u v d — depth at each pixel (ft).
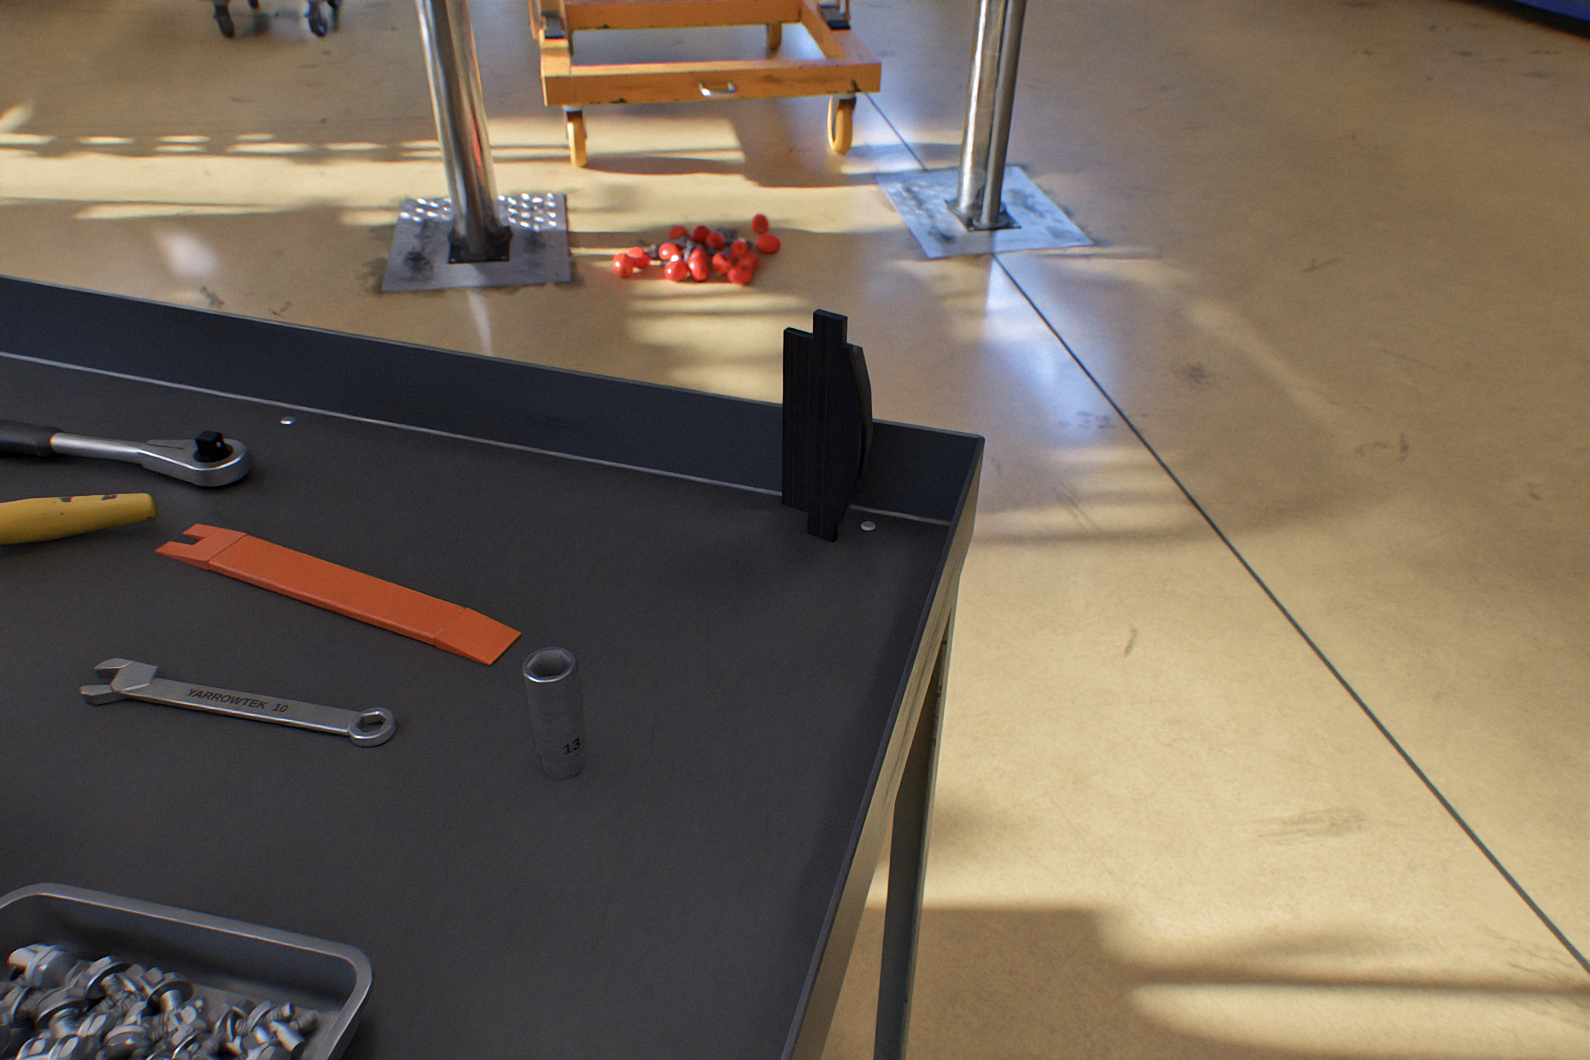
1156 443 7.372
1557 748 5.295
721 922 1.367
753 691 1.677
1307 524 6.665
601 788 1.530
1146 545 6.498
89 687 1.660
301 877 1.421
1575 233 10.026
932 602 1.558
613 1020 1.270
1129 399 7.826
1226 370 8.149
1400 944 4.475
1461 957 4.439
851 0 17.317
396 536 1.982
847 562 1.927
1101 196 10.884
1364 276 9.398
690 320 8.795
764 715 1.638
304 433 2.249
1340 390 7.914
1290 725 5.386
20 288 2.367
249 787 1.535
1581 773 5.180
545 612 1.820
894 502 2.027
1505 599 6.132
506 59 14.590
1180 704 5.488
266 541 1.936
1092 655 5.758
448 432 2.247
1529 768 5.197
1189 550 6.462
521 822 1.486
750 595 1.855
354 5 16.659
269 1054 1.181
